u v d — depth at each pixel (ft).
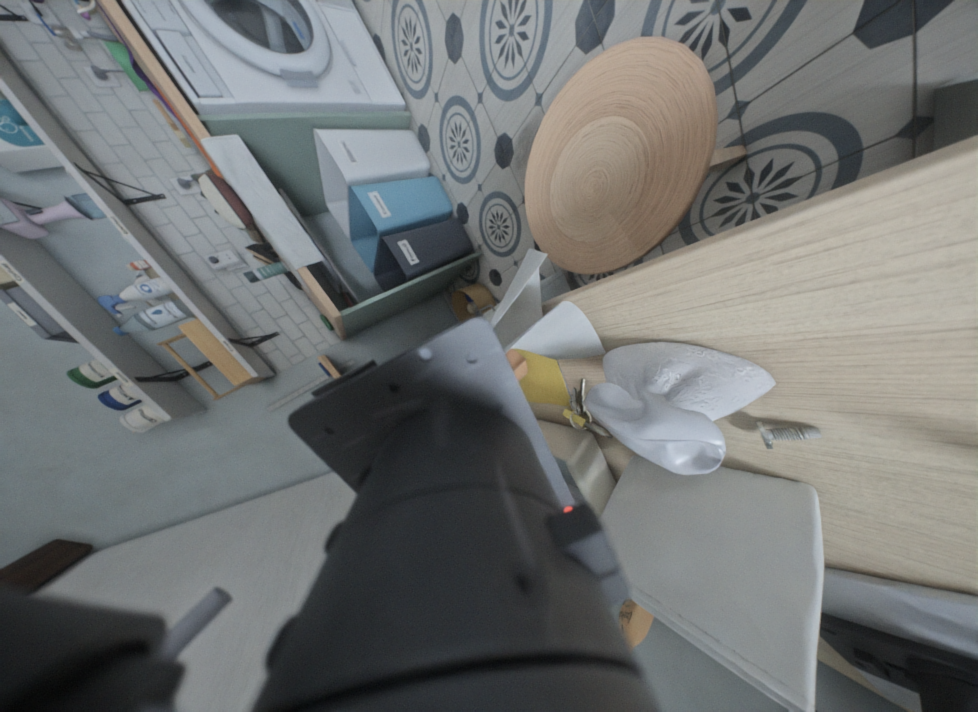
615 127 1.030
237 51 2.280
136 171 3.097
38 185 2.628
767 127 1.480
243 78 2.359
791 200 1.579
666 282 0.534
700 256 0.465
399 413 0.225
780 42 1.277
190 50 2.123
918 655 0.523
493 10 2.113
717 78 1.506
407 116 3.489
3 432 2.440
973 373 0.309
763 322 0.452
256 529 2.850
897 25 1.029
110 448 2.895
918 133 1.142
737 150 1.504
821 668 0.870
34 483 2.544
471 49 2.434
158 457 3.133
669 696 1.005
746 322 0.471
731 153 1.434
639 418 0.488
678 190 1.005
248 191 2.301
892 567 0.515
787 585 0.440
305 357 4.169
